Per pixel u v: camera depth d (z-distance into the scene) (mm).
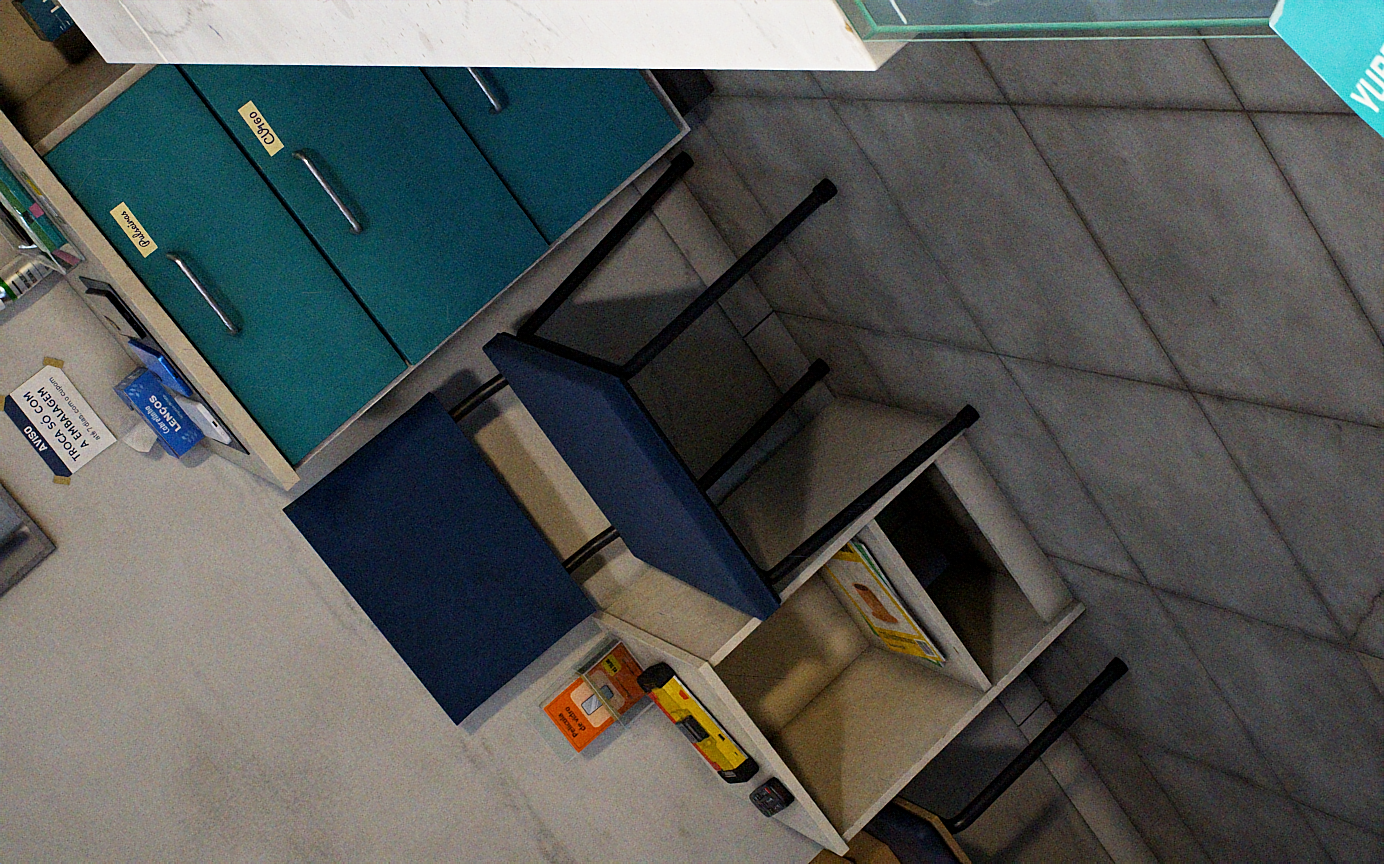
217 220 3388
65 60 3679
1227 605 3603
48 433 3747
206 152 3370
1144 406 3349
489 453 4050
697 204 4140
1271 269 2832
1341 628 3358
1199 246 2924
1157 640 3914
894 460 3946
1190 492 3428
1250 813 4137
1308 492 3151
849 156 3527
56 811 3826
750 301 4204
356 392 3501
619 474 3756
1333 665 3462
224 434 3507
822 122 3517
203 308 3395
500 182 3538
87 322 3752
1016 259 3337
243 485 3885
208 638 3892
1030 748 4054
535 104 3559
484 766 4116
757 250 3616
